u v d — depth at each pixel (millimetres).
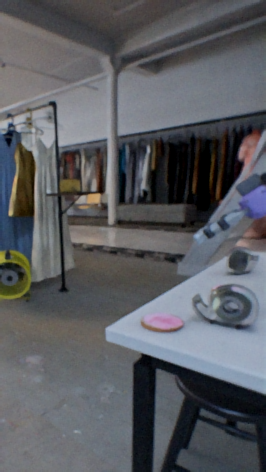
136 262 4008
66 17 5891
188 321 566
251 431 1234
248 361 433
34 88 9948
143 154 8436
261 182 494
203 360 447
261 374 403
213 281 785
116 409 1390
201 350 466
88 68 8473
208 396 791
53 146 2843
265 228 5216
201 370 452
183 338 505
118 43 6845
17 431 1289
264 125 6838
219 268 900
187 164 7884
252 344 477
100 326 2222
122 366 1719
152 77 8304
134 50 6674
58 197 2808
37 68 8313
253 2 5099
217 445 1176
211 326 542
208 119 7582
